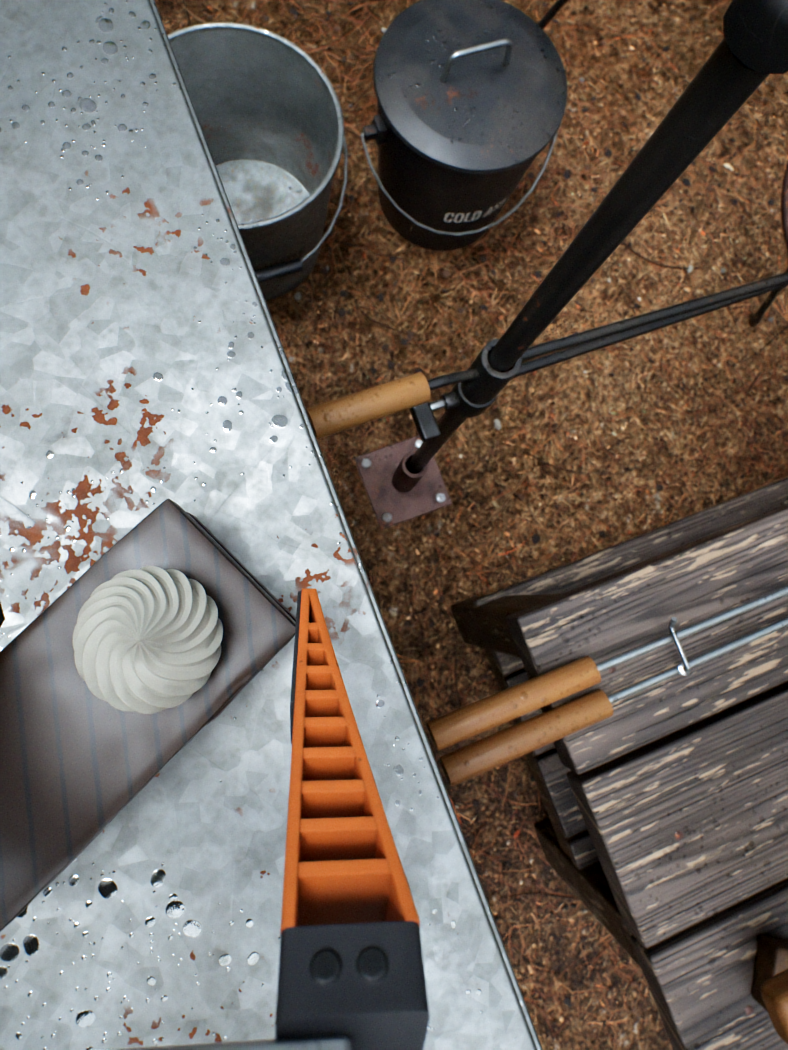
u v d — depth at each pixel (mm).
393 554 989
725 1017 504
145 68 240
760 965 505
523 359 524
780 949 494
